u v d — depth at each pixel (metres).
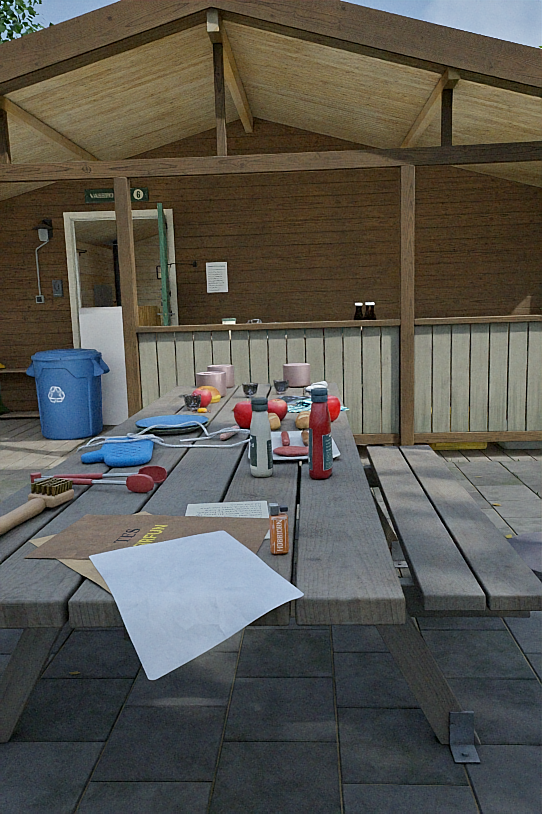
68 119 5.357
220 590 0.911
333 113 5.916
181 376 4.776
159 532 1.152
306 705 1.941
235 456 1.710
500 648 2.223
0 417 7.006
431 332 4.640
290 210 6.857
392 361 4.682
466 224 6.787
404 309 4.591
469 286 6.878
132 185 6.903
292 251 6.916
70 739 1.831
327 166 4.489
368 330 4.659
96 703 1.987
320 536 1.117
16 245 7.056
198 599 0.897
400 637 1.722
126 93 5.198
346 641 2.291
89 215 6.957
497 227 6.777
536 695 1.963
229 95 5.976
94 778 1.677
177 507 1.300
